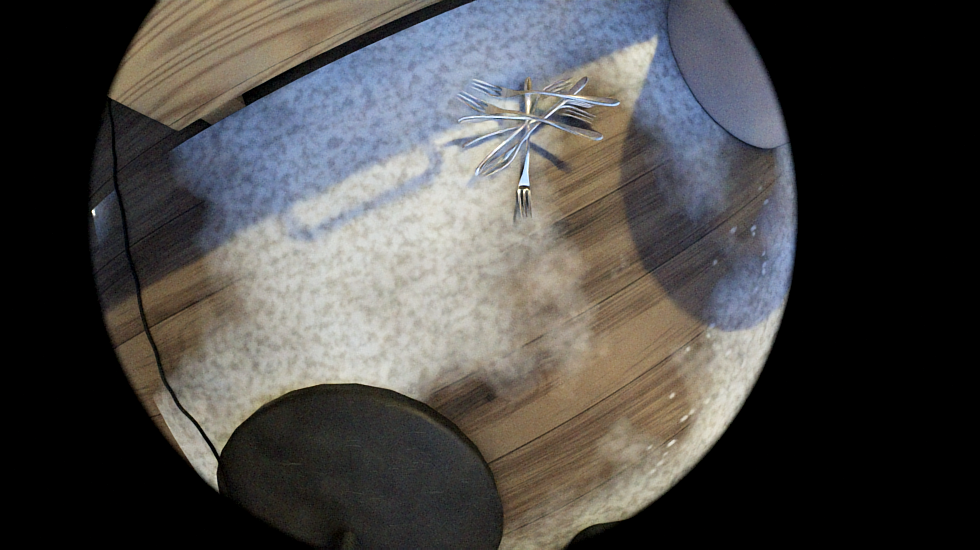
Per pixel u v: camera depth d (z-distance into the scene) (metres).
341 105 0.428
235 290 0.401
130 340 0.388
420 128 0.427
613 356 0.404
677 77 0.446
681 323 0.410
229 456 0.352
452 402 0.394
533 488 0.383
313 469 0.346
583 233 0.419
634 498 0.382
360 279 0.406
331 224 0.412
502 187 0.422
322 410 0.362
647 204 0.425
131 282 0.397
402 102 0.430
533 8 0.450
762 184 0.434
